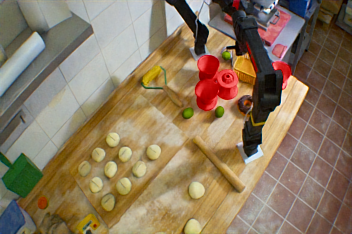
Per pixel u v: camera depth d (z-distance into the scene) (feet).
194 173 3.633
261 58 2.577
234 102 4.157
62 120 3.626
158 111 4.119
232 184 3.422
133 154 3.785
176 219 3.329
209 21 5.737
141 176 3.546
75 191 3.655
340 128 6.853
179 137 3.849
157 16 4.293
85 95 3.804
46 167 3.642
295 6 5.907
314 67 8.117
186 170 3.669
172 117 4.139
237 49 3.525
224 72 4.154
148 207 3.449
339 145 6.589
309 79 7.883
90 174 3.684
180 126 4.041
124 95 4.450
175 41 4.923
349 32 8.731
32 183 3.427
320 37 8.831
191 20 4.188
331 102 7.346
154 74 4.486
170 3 3.994
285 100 4.082
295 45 7.802
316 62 8.221
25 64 2.052
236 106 4.115
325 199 5.899
